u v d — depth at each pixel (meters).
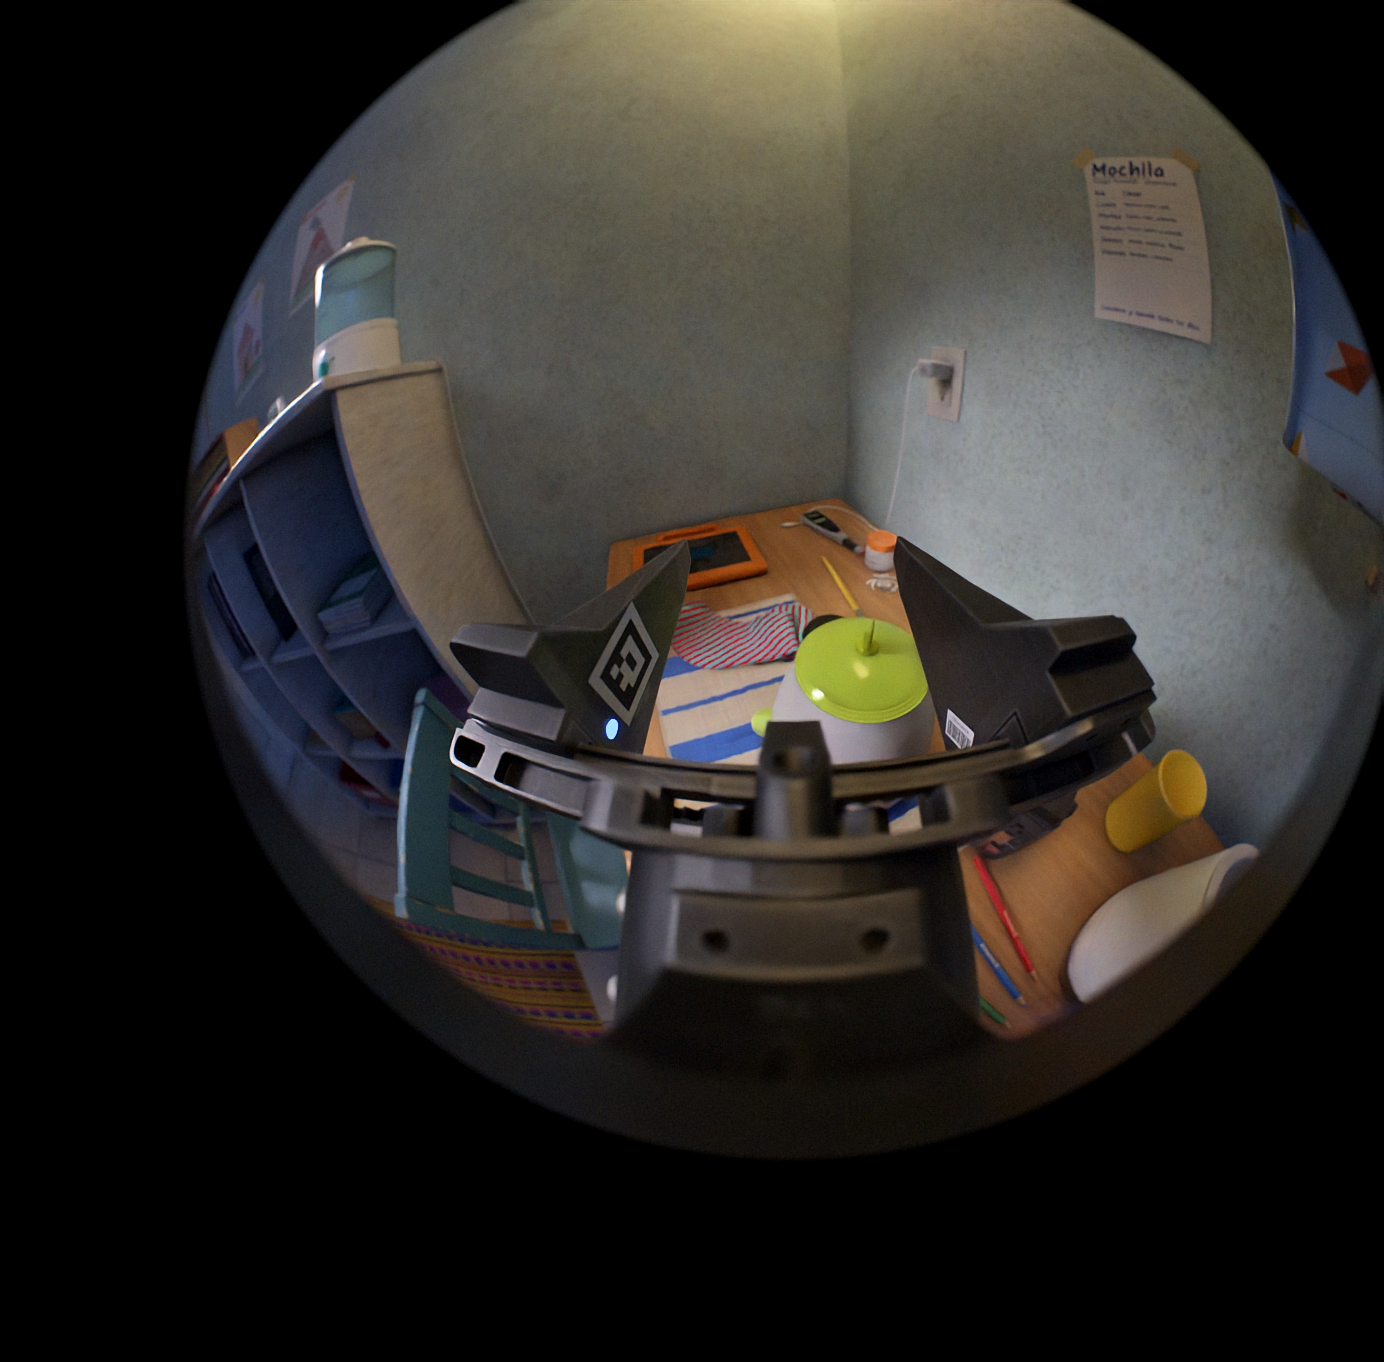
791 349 0.632
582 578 0.679
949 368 0.440
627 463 0.614
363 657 0.294
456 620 0.372
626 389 0.548
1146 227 0.111
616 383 0.535
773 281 0.547
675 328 0.529
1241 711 0.115
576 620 0.076
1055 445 0.334
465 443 0.444
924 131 0.258
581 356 0.483
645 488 0.653
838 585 0.532
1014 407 0.375
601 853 0.352
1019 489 0.403
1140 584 0.256
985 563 0.488
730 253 0.489
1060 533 0.355
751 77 0.247
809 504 0.799
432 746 0.224
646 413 0.585
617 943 0.227
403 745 0.327
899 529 0.680
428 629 0.295
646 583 0.094
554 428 0.521
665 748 0.300
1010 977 0.083
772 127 0.347
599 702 0.070
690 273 0.485
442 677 0.474
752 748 0.306
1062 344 0.279
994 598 0.083
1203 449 0.160
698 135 0.320
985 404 0.417
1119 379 0.230
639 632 0.090
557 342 0.450
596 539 0.655
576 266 0.394
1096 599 0.315
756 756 0.299
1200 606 0.183
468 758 0.053
